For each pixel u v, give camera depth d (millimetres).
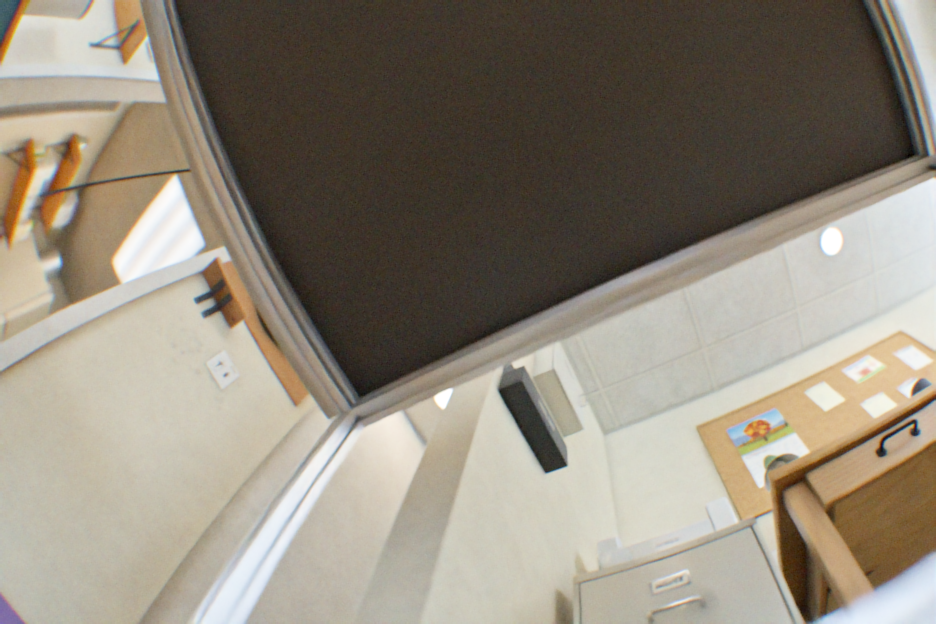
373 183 595
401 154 579
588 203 610
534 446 1043
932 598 96
